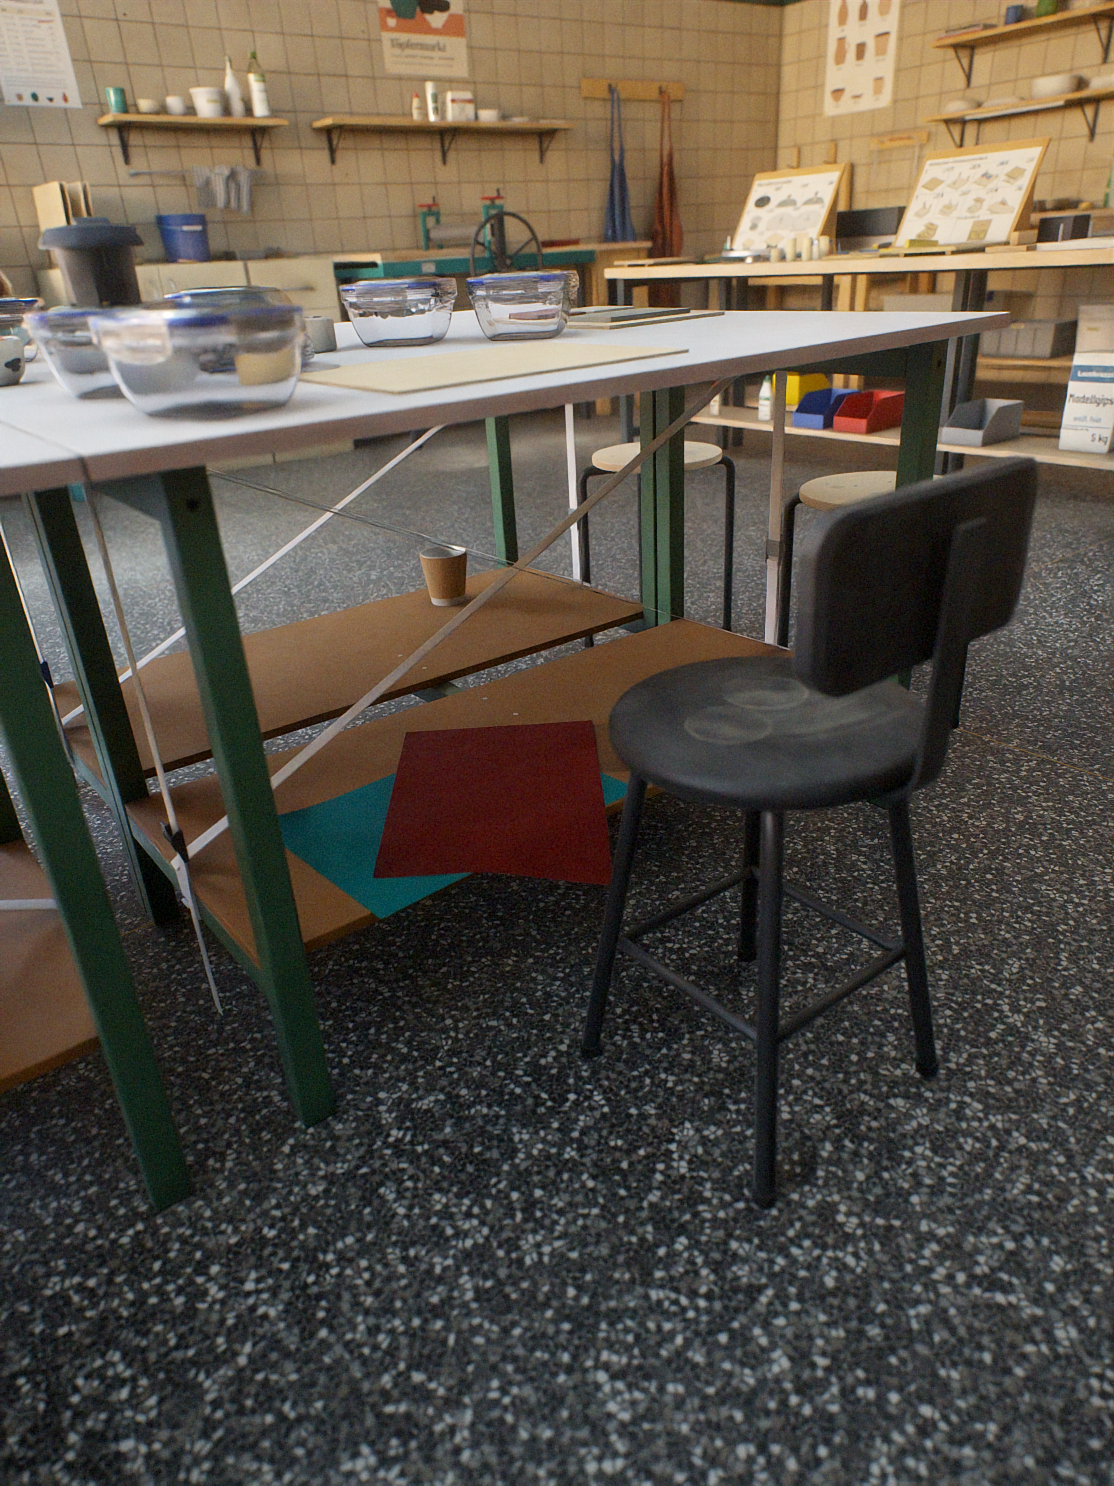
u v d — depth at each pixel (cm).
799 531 342.1
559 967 142.3
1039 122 563.5
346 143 521.6
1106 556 297.7
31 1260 105.4
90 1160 116.5
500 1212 106.9
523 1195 108.6
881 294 665.8
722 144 665.6
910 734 97.1
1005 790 179.8
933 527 79.8
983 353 569.6
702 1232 103.5
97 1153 117.3
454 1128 117.3
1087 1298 95.7
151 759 159.7
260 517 404.1
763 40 659.9
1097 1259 99.1
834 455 452.5
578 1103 119.7
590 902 155.9
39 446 81.2
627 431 439.0
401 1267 101.9
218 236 498.5
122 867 172.7
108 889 166.8
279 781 134.8
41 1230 108.5
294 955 109.3
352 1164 113.6
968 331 138.9
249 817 100.7
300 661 195.3
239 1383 92.7
